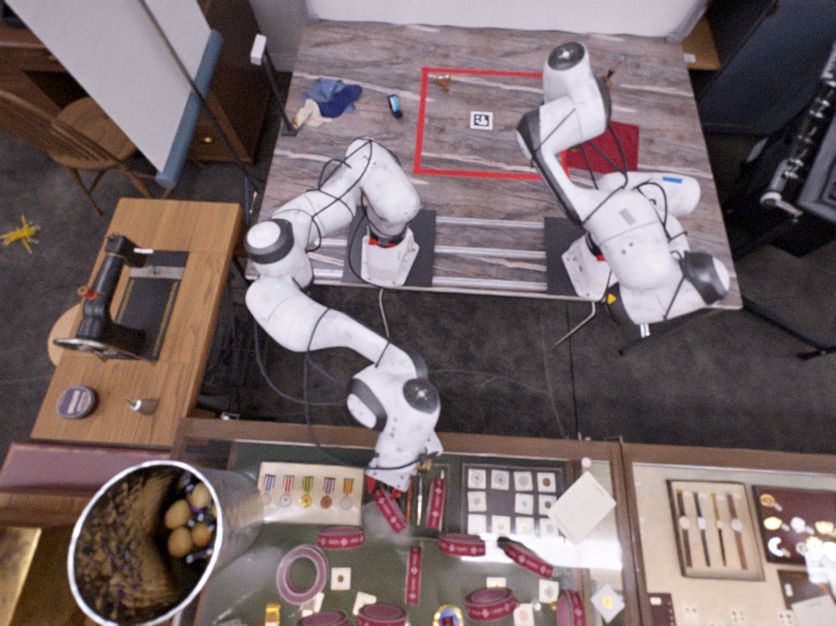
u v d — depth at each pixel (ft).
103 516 2.305
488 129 5.081
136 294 4.180
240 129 7.118
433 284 4.323
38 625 2.567
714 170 7.875
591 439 6.092
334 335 2.765
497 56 5.537
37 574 2.542
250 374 6.414
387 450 2.394
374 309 6.815
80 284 6.949
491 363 6.497
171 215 4.521
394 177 3.169
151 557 2.591
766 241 5.293
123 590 2.264
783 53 6.311
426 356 6.532
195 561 2.838
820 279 7.056
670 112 5.197
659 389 6.364
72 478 3.642
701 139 5.042
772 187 4.806
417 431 2.240
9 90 6.327
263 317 2.694
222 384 6.059
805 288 6.994
